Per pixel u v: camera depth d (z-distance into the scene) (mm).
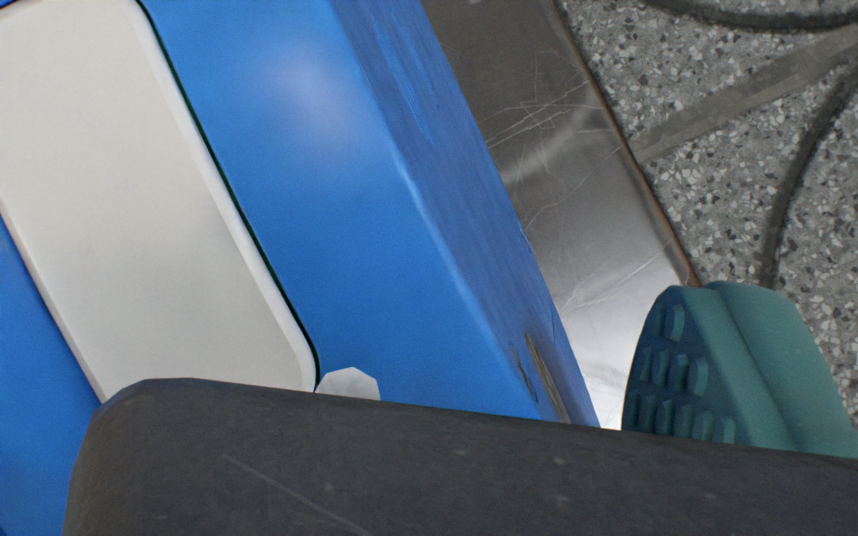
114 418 62
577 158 360
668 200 1100
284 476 59
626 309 358
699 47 1105
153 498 57
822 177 1096
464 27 363
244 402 62
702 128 1102
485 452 63
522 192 360
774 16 1104
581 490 62
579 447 64
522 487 61
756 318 156
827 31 1102
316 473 60
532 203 360
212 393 63
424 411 65
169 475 58
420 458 62
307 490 59
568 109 361
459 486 61
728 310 158
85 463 61
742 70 1103
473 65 363
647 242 358
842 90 1099
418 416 64
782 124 1100
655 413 162
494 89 362
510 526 59
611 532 60
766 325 156
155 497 57
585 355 358
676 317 159
